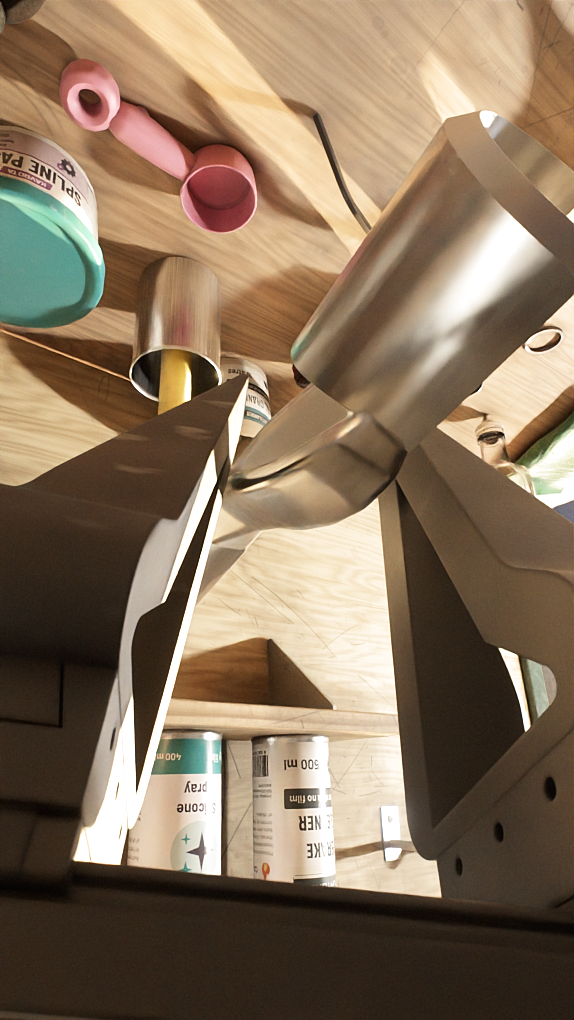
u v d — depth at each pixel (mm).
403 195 80
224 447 99
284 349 526
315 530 638
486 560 74
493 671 95
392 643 104
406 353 81
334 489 95
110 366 542
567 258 67
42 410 490
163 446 83
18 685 51
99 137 351
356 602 639
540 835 58
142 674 88
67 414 503
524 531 78
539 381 575
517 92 333
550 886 56
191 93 330
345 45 311
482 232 70
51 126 345
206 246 424
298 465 95
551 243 67
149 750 84
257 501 108
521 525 79
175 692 477
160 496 72
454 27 304
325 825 425
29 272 362
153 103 335
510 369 558
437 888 574
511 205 67
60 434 492
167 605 93
